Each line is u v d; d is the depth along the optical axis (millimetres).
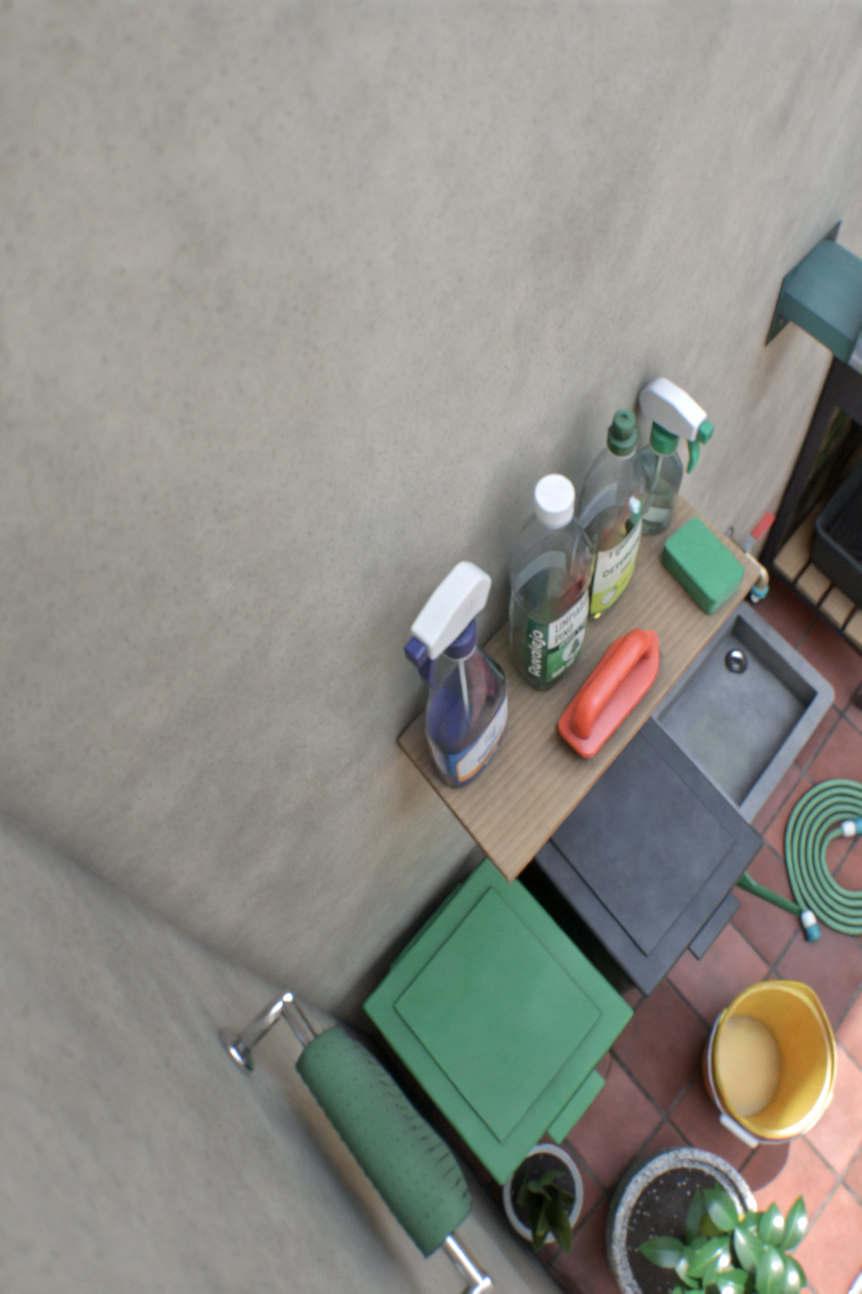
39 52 239
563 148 493
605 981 1217
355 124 366
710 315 837
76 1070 329
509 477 704
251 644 555
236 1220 378
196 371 385
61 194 278
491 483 686
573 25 428
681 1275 923
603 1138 1556
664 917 1242
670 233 665
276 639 575
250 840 723
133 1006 459
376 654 705
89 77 258
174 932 682
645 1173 1280
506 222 497
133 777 533
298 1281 391
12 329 295
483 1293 507
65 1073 316
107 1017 407
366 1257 532
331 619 617
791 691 1895
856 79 770
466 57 389
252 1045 602
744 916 1724
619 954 1232
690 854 1282
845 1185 1445
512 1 385
